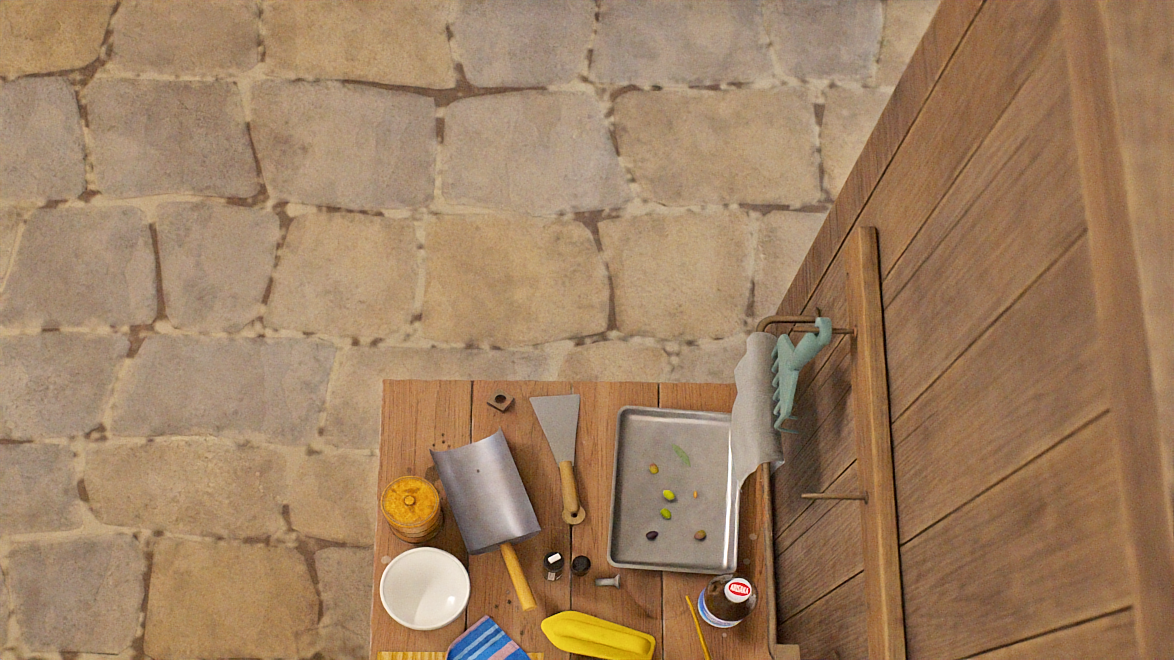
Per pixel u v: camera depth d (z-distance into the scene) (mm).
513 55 3464
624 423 2300
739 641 2198
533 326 3243
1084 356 1032
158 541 3072
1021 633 1154
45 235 3289
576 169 3370
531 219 3327
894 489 1544
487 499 2259
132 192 3326
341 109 3406
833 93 3449
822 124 3424
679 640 2197
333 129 3388
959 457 1324
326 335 3229
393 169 3358
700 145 3396
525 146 3386
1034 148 1139
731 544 2232
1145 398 925
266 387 3184
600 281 3281
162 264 3272
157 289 3256
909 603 1488
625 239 3315
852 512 1751
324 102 3411
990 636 1230
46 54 3436
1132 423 944
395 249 3297
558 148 3386
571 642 2156
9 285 3249
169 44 3452
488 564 2228
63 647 2995
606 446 2291
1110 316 982
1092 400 1016
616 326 3251
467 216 3327
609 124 3413
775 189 3364
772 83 3457
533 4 3510
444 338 3231
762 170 3379
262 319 3238
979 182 1277
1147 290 934
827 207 3356
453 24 3490
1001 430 1209
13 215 3302
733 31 3495
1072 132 1060
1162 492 898
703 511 2259
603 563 2232
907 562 1498
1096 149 1010
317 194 3334
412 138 3385
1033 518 1130
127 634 3005
